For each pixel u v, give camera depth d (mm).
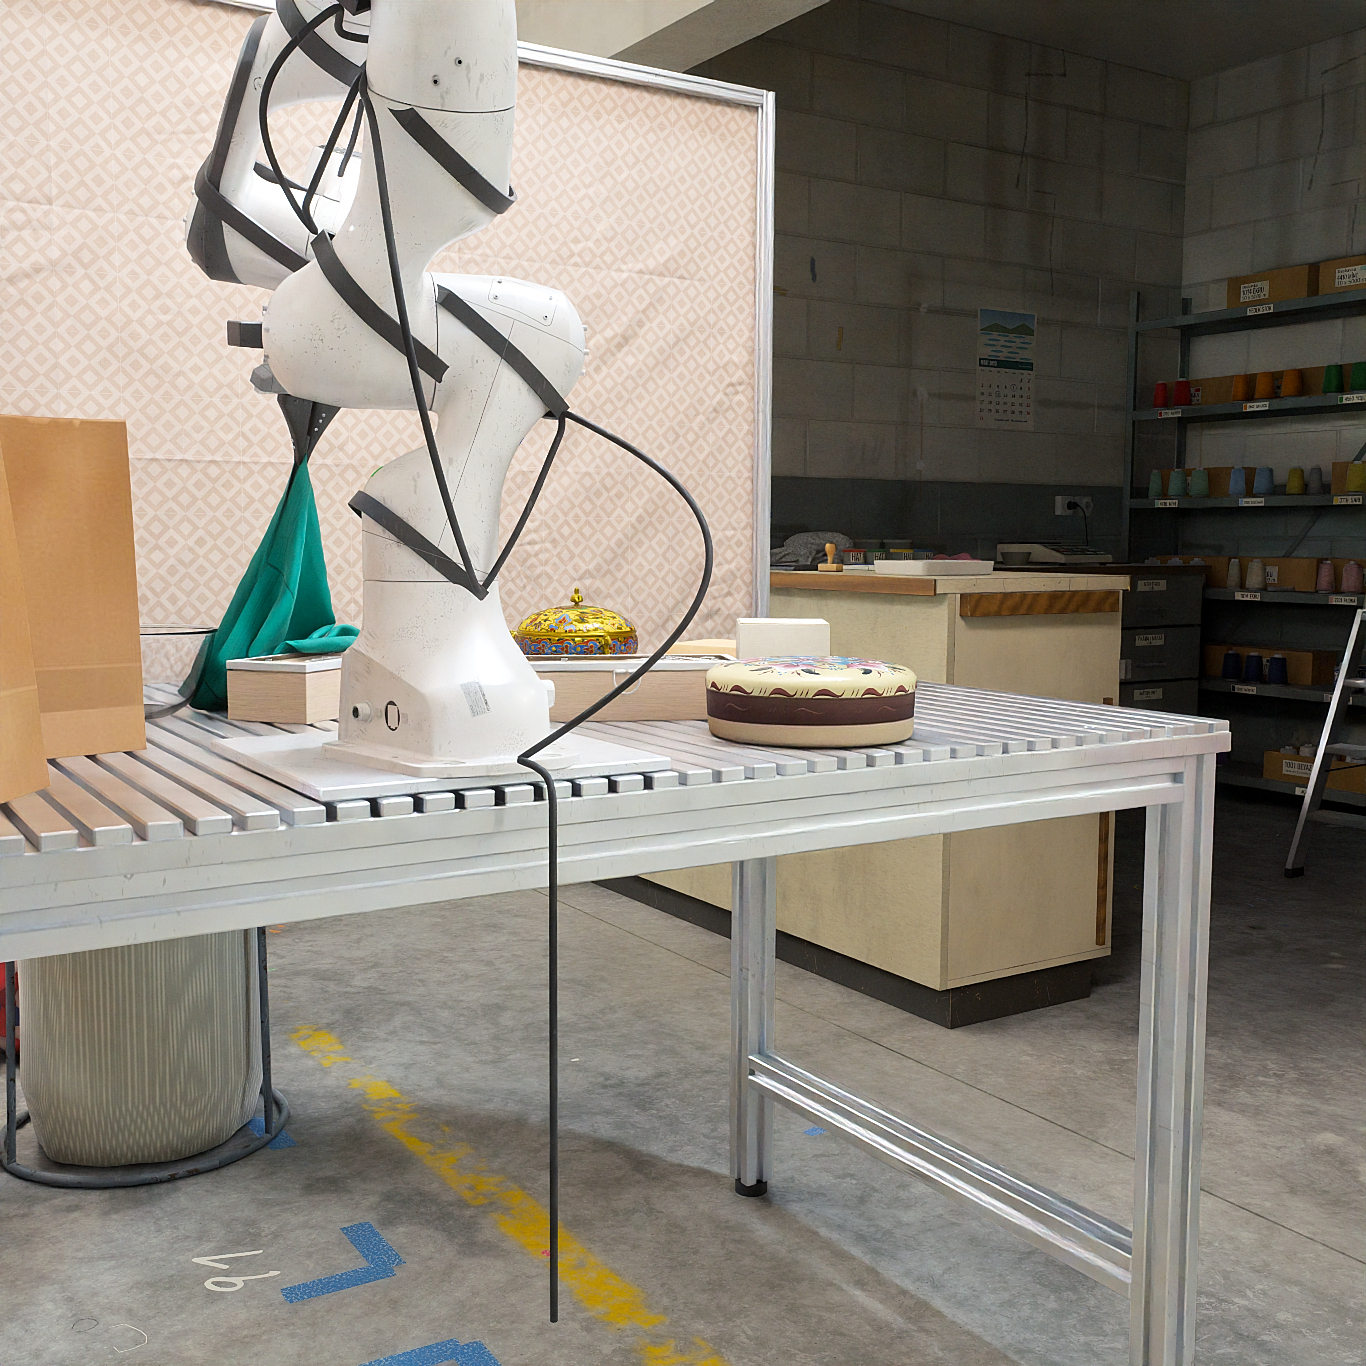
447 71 1049
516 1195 2273
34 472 1253
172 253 1760
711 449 2185
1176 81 5897
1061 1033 3027
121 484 1293
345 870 1058
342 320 1135
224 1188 2295
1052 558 5207
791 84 4910
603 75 2033
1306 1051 2934
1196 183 5928
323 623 1664
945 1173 1893
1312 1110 2633
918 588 2944
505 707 1134
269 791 1095
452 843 1101
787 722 1326
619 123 2060
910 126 5194
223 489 1814
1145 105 5811
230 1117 2444
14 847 931
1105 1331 1899
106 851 960
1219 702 5944
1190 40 5456
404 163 1084
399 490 1171
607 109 2049
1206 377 5925
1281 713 5710
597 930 3787
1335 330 5449
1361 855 4741
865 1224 2185
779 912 3457
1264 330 5695
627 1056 2877
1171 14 5186
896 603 3059
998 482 5564
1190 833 1546
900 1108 2626
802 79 4932
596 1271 2042
